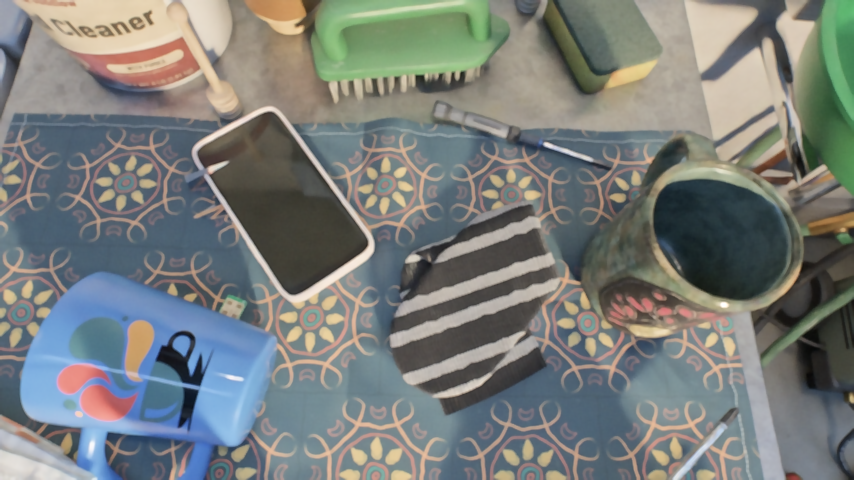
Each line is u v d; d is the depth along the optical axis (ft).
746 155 2.795
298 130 1.325
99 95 1.341
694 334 1.186
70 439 1.054
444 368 1.108
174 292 1.166
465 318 1.151
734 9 2.057
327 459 1.061
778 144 3.079
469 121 1.307
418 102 1.376
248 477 1.043
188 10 1.200
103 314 0.877
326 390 1.104
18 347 1.112
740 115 2.785
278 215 1.206
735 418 1.053
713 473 1.083
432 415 1.100
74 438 1.055
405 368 1.106
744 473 1.087
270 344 0.986
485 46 1.304
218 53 1.384
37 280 1.163
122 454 1.048
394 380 1.117
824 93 1.312
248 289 1.174
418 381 1.102
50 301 1.148
